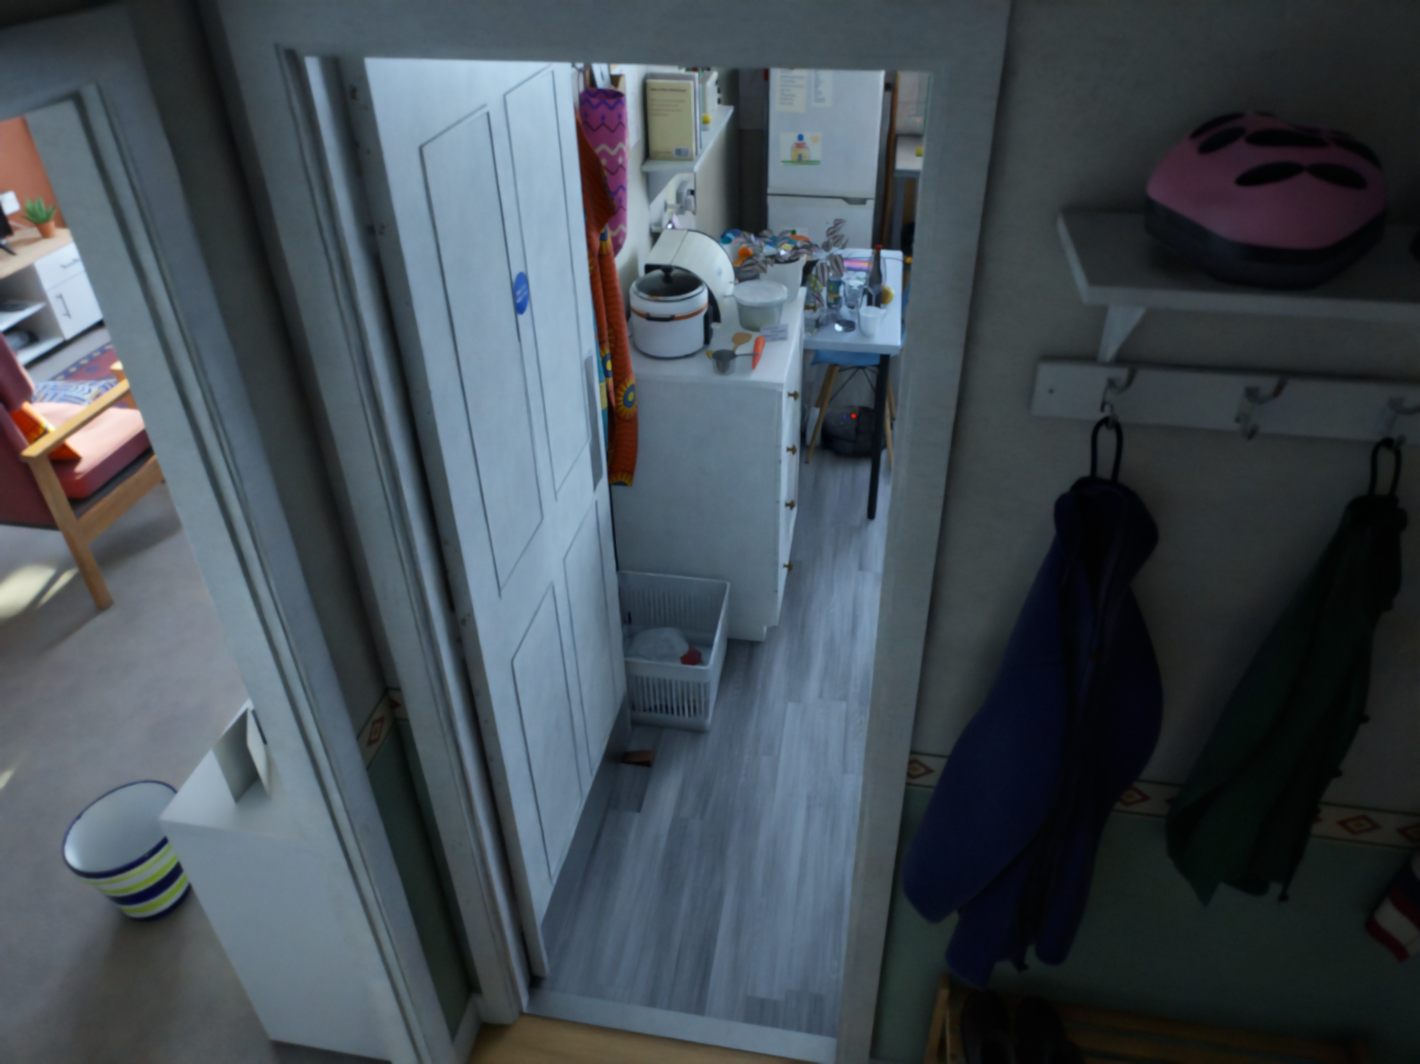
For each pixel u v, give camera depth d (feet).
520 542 6.281
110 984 7.735
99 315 17.729
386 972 6.030
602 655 8.495
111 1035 7.408
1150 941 5.729
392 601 5.156
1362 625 3.865
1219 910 5.483
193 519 4.221
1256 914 5.451
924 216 3.717
